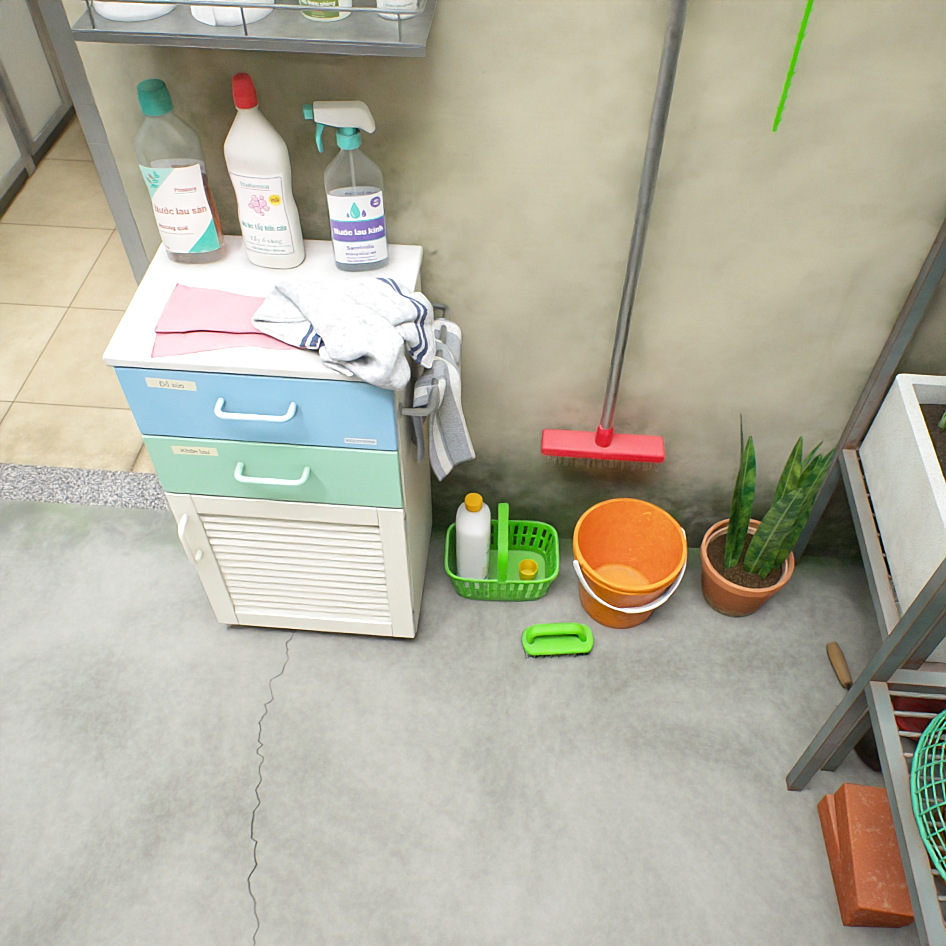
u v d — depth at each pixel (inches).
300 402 53.39
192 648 75.60
